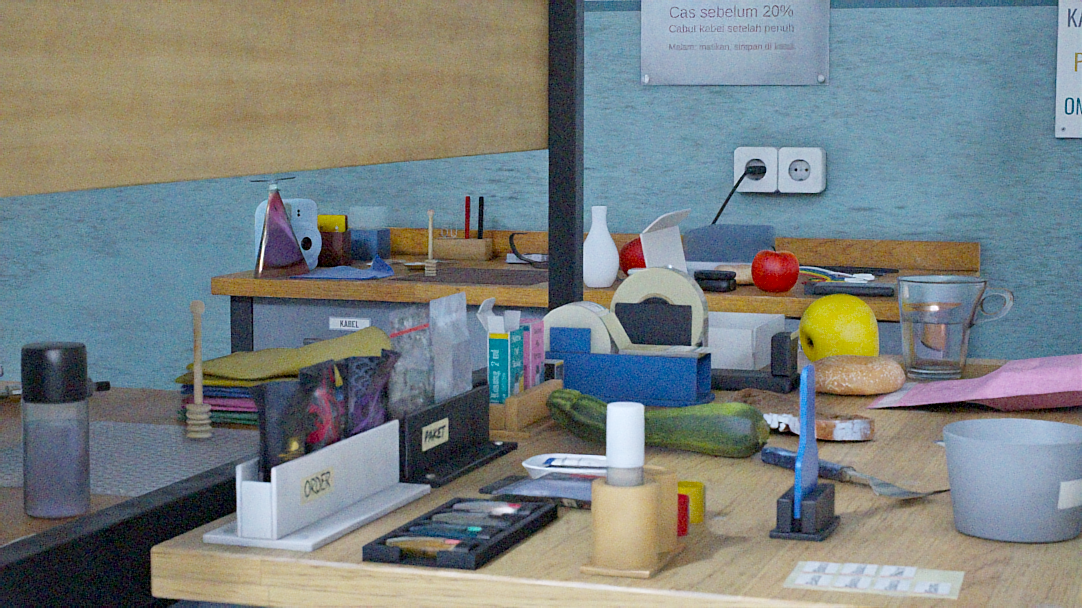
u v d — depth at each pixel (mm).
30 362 1334
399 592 1125
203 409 1632
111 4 1271
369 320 3338
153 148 1327
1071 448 1172
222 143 1417
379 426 1307
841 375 1742
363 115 1645
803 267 3407
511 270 3506
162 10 1332
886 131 3544
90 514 1263
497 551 1150
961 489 1199
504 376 1551
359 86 1636
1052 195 3462
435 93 1792
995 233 3500
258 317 3406
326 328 3367
